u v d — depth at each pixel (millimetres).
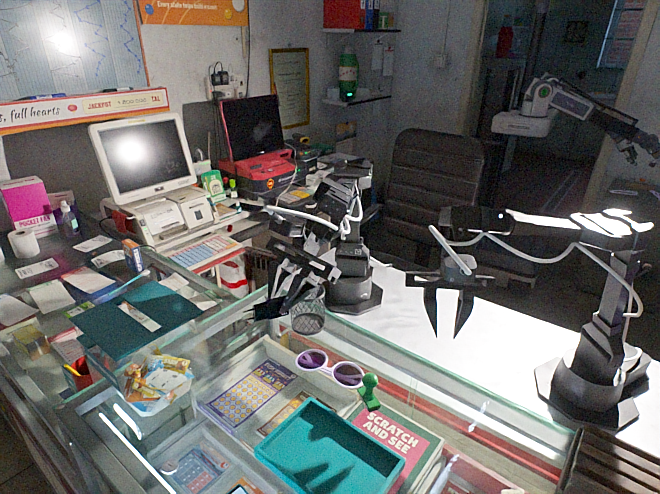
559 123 5494
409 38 3279
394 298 1312
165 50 1929
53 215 1581
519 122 2186
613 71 5388
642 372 1003
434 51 3195
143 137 1620
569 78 5726
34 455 1393
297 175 2167
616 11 5255
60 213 1659
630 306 940
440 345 1118
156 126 1656
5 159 1579
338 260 1255
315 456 654
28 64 1540
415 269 2002
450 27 3061
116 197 1559
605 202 2432
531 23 5773
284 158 2260
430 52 3216
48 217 1571
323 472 630
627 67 2508
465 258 646
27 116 1543
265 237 2421
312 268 715
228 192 2074
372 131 3489
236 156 2048
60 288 1270
